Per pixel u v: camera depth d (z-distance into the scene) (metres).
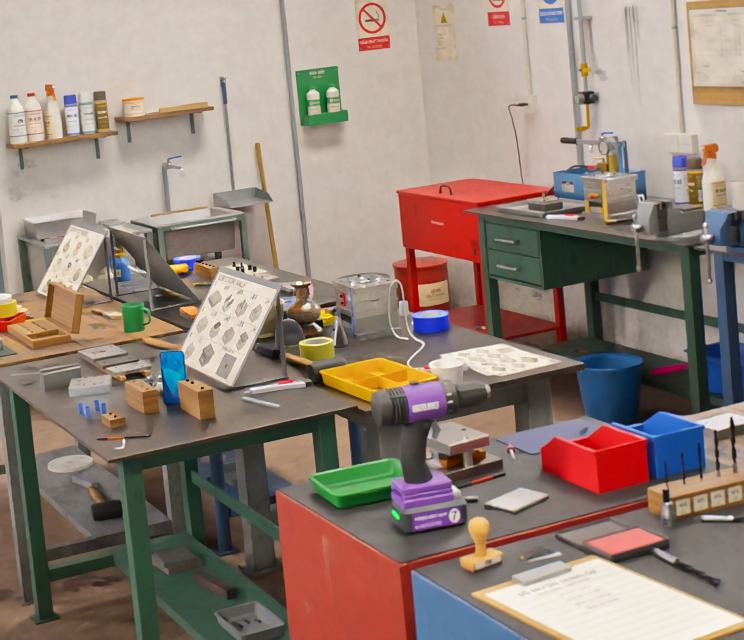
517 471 2.735
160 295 5.750
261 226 8.116
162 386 4.268
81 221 7.454
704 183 6.138
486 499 2.606
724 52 6.115
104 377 4.439
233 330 4.389
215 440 3.851
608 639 2.002
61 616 4.858
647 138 6.677
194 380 4.084
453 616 2.226
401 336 4.753
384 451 4.062
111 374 4.565
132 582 3.815
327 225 8.260
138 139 7.834
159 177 7.887
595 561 2.268
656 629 2.016
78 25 7.683
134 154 7.830
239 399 4.130
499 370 4.213
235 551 5.252
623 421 6.195
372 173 8.345
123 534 5.117
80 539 5.090
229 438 3.865
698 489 2.429
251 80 8.050
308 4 8.148
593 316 7.066
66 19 7.658
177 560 4.689
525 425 4.252
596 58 6.939
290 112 8.143
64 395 4.383
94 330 5.251
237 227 8.065
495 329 6.873
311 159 8.204
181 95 7.908
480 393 2.495
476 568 2.289
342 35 8.233
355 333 4.768
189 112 7.757
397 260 8.432
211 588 4.501
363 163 8.321
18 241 7.601
